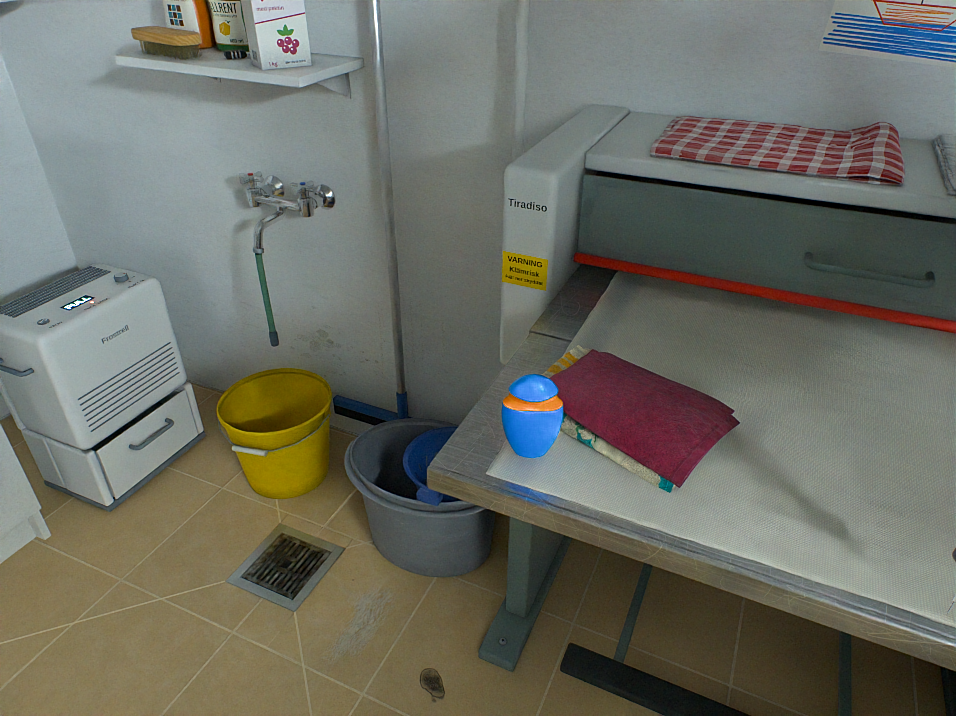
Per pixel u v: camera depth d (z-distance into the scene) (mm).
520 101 1262
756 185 917
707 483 693
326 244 1722
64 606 1551
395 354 1737
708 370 861
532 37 1256
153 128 1774
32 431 1736
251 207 1767
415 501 1453
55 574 1625
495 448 739
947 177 879
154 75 1683
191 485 1871
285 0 1268
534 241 965
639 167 971
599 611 1539
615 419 712
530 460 720
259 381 1885
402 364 1754
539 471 708
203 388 2250
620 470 708
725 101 1174
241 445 1713
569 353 826
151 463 1852
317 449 1789
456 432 762
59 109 1887
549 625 1508
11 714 1349
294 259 1795
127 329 1679
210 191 1801
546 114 1316
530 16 1239
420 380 1822
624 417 713
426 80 1386
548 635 1487
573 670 1322
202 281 1997
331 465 1938
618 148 1010
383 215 1601
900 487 690
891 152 934
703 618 1526
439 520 1488
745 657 1448
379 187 1566
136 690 1386
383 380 1883
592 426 716
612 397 738
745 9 1097
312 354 1954
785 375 853
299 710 1350
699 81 1175
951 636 554
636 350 900
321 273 1779
